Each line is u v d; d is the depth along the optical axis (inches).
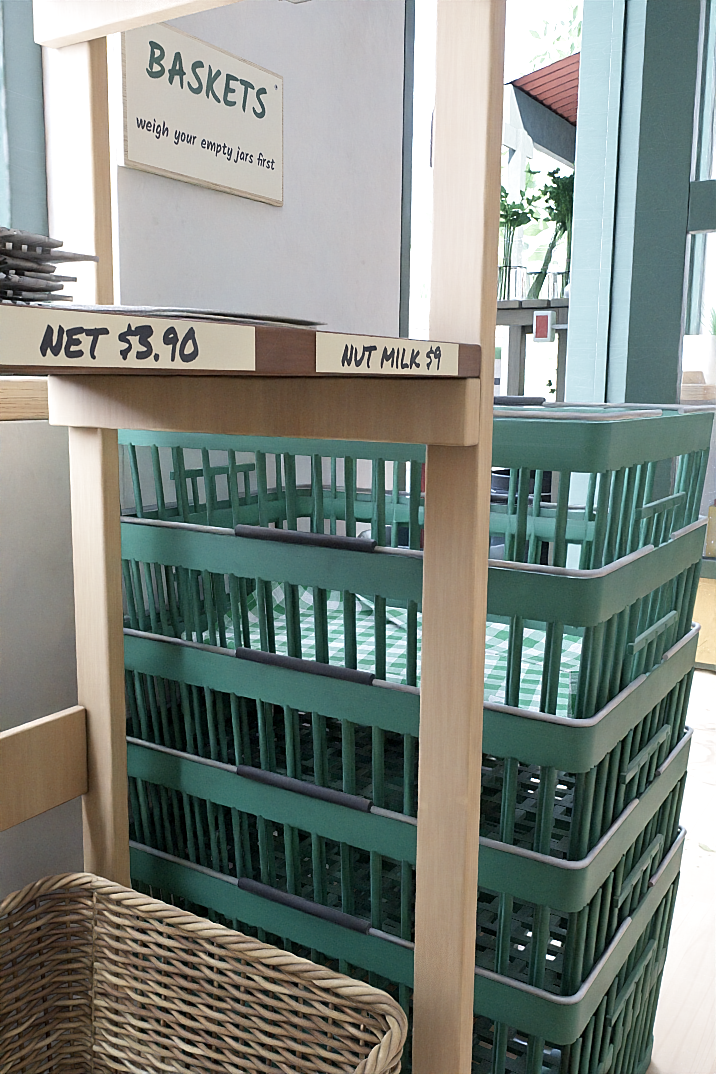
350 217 44.62
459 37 20.05
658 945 32.97
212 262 36.92
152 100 33.02
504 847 24.72
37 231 34.02
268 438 27.27
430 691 22.44
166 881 31.87
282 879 32.58
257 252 39.15
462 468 21.27
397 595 25.64
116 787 29.10
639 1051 32.75
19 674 30.98
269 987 24.13
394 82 46.75
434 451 21.59
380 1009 22.18
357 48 43.82
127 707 35.27
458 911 22.80
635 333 80.73
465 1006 23.27
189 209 35.58
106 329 11.63
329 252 43.45
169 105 33.72
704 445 30.86
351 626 26.73
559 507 22.90
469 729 22.04
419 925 23.46
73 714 28.57
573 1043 25.04
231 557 28.56
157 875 32.06
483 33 19.76
